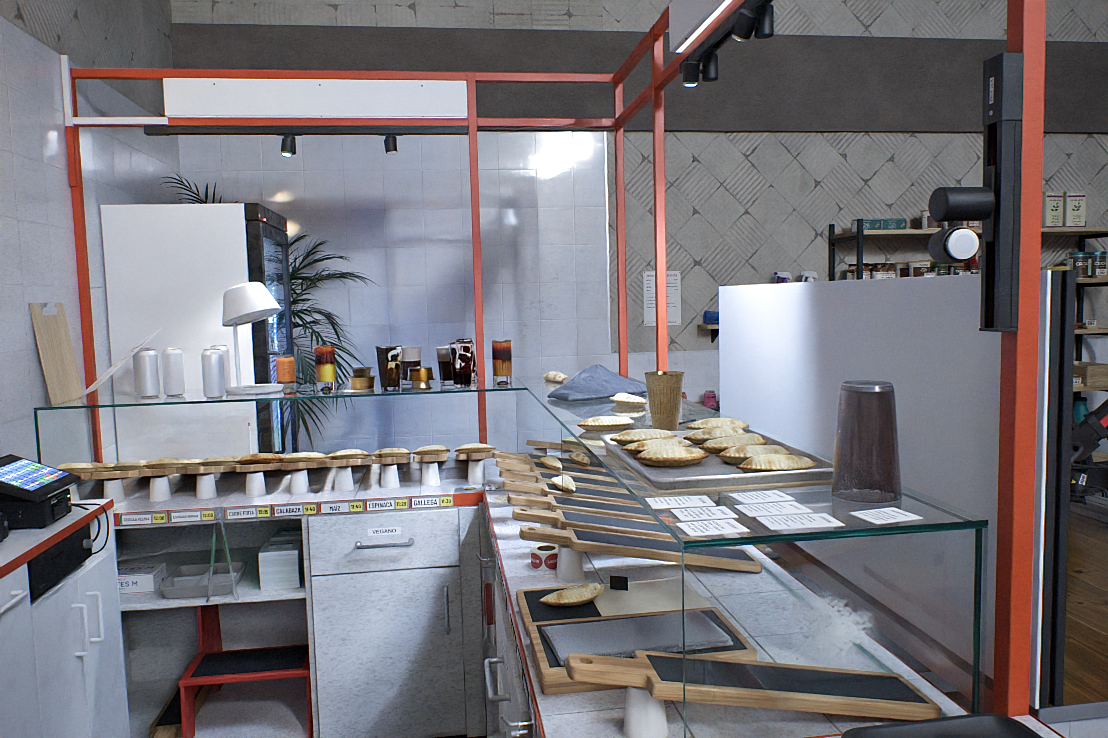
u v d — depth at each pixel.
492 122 3.034
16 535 2.030
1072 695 1.234
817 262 4.611
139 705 2.828
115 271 3.110
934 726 0.976
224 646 3.039
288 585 2.572
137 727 2.679
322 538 2.488
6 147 2.427
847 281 1.709
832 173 4.581
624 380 2.447
